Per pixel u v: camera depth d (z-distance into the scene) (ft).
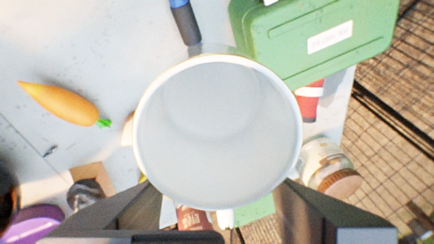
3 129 1.322
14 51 1.118
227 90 0.680
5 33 1.069
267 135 0.554
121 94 1.380
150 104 0.443
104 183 1.654
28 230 1.814
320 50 1.188
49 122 1.367
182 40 1.289
